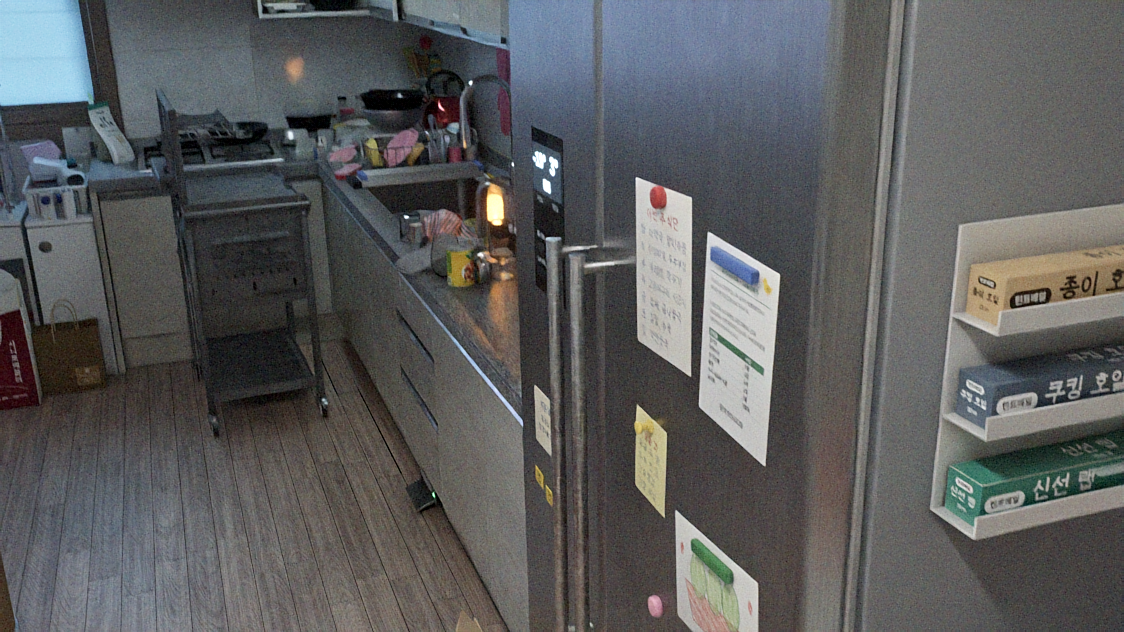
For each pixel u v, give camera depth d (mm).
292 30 5104
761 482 1140
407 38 5297
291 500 3628
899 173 985
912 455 1091
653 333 1352
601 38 1405
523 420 1946
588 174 1490
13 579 3215
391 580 3159
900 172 984
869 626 1142
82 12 4798
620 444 1510
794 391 1053
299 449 3993
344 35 5191
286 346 4626
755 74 1045
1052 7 985
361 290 4182
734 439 1185
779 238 1042
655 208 1272
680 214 1237
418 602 3051
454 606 3029
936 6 943
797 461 1065
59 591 3149
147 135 5024
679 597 1385
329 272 4942
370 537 3390
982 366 1071
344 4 4914
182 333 4834
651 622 1488
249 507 3589
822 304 1000
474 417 2737
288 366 4404
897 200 993
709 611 1305
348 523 3475
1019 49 987
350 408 4336
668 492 1374
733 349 1159
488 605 3030
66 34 4813
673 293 1282
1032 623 1228
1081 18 1000
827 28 927
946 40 957
